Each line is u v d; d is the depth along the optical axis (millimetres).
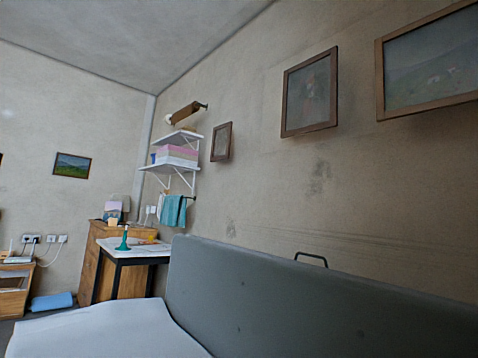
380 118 864
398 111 822
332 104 1027
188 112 1890
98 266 1815
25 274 2336
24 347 956
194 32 2064
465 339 491
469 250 730
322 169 1169
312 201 1180
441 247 780
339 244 1039
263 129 1546
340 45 1214
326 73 1090
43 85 2558
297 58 1427
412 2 985
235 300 1025
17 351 929
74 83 2741
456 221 764
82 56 2547
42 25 2132
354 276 758
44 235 2459
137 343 1066
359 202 1006
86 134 2776
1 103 2338
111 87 2989
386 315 603
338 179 1097
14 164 2360
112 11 1907
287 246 1244
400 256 861
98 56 2524
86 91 2811
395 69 863
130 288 2033
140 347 1039
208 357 1015
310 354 734
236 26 1956
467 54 713
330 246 1068
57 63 2653
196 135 1824
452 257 756
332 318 703
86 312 1152
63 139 2631
